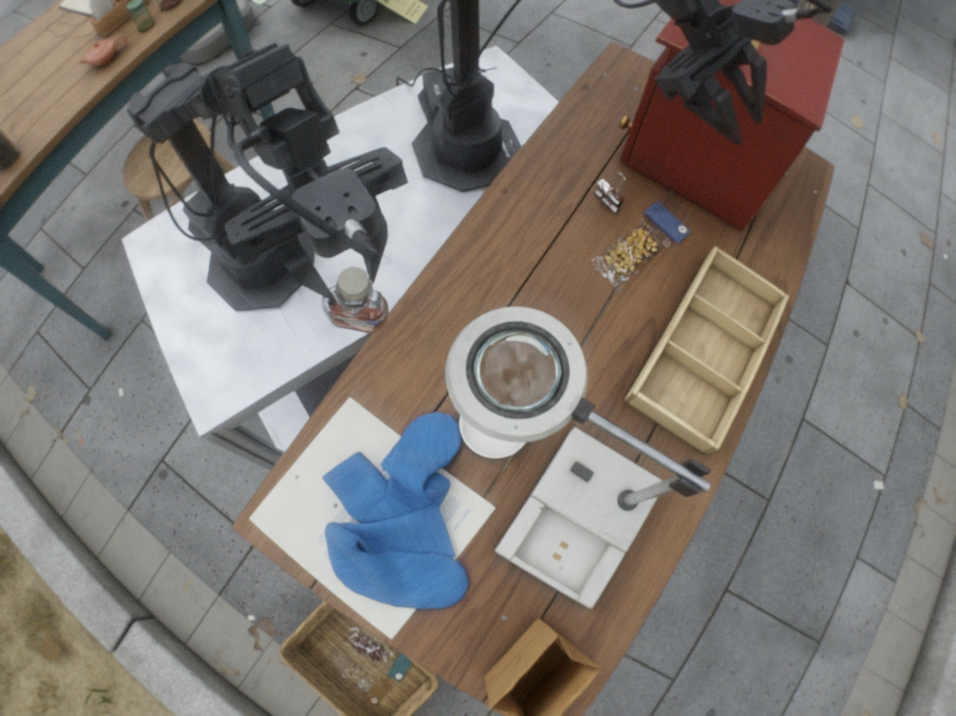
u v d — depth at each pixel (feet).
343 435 2.602
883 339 5.485
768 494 4.927
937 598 4.411
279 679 4.379
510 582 2.365
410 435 2.574
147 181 4.507
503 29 7.166
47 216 6.213
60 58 3.905
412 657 2.248
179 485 5.010
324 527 2.452
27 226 6.175
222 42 7.012
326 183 1.162
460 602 2.336
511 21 7.239
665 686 4.326
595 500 2.373
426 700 4.341
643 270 2.896
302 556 2.405
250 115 1.158
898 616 4.378
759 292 2.796
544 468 2.542
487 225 2.994
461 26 2.521
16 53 4.008
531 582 2.363
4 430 5.167
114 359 5.473
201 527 4.872
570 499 2.376
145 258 3.259
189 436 5.182
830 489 4.912
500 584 2.362
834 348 5.450
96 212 6.186
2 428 5.175
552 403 1.735
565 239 2.962
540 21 7.247
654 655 4.440
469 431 2.592
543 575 2.276
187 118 1.660
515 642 2.269
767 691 4.234
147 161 4.600
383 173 1.396
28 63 3.927
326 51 7.051
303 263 1.444
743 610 4.542
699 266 2.906
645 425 2.606
